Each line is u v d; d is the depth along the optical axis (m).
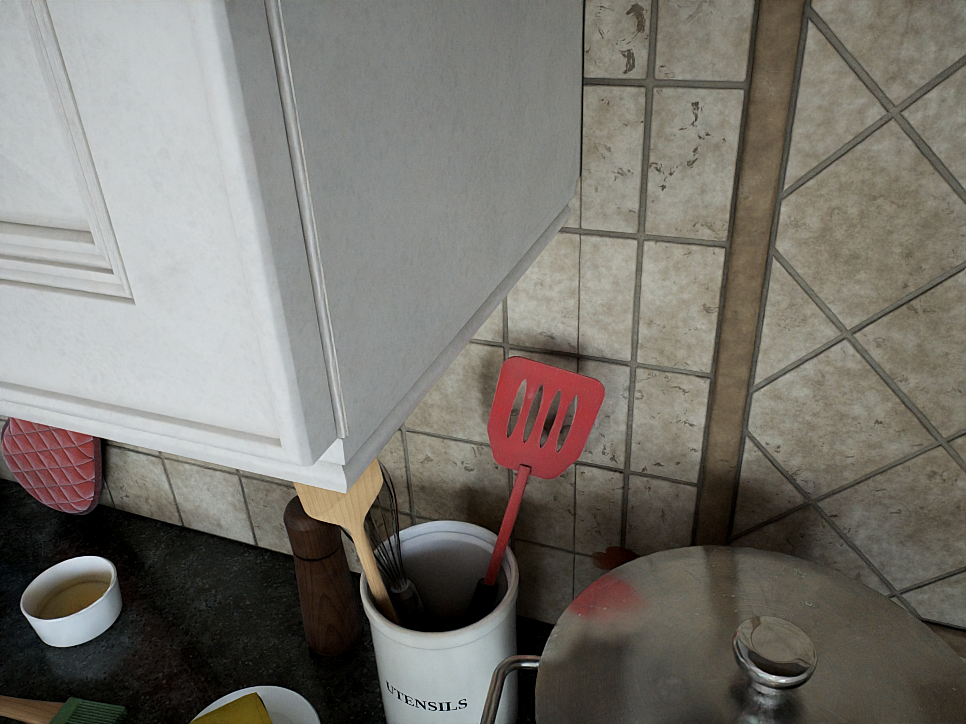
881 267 0.492
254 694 0.480
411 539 0.663
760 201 0.492
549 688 0.432
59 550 0.889
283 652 0.752
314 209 0.238
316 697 0.707
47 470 0.869
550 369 0.559
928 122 0.445
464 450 0.693
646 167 0.517
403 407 0.335
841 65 0.446
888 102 0.449
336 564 0.703
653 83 0.490
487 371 0.641
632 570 0.503
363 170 0.262
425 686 0.592
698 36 0.465
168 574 0.849
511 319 0.610
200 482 0.857
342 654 0.747
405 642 0.568
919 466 0.547
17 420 0.843
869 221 0.481
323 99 0.234
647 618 0.454
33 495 0.907
